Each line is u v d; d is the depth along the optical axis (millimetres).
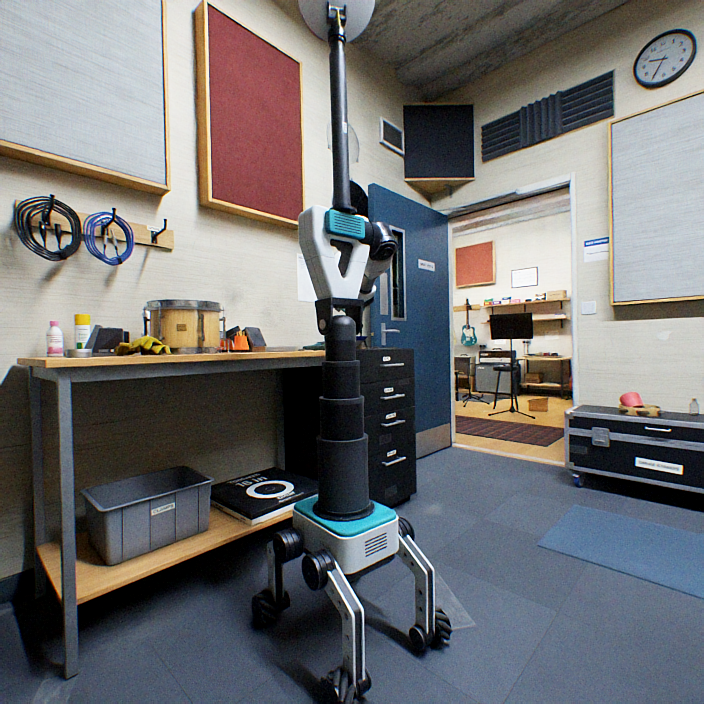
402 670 1089
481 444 3510
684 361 2360
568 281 6540
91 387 1629
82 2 1538
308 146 2499
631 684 1030
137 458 1755
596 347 2678
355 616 967
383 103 3060
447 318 3412
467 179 3252
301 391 2193
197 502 1488
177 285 1890
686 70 2326
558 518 2008
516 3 2513
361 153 2868
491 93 3148
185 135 1924
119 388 1705
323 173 2591
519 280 7082
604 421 2289
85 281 1617
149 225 1800
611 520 1962
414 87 3373
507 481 2559
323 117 2595
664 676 1053
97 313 1647
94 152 1563
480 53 3011
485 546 1745
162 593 1455
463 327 7724
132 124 1665
